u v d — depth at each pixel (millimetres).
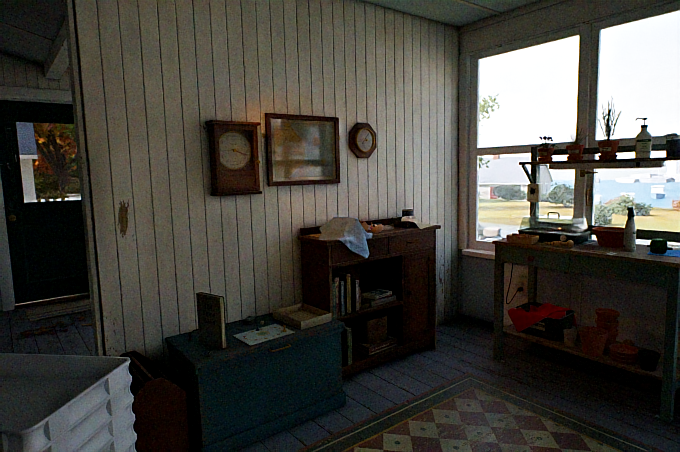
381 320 2999
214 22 2399
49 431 1051
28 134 4539
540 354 3089
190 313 2440
